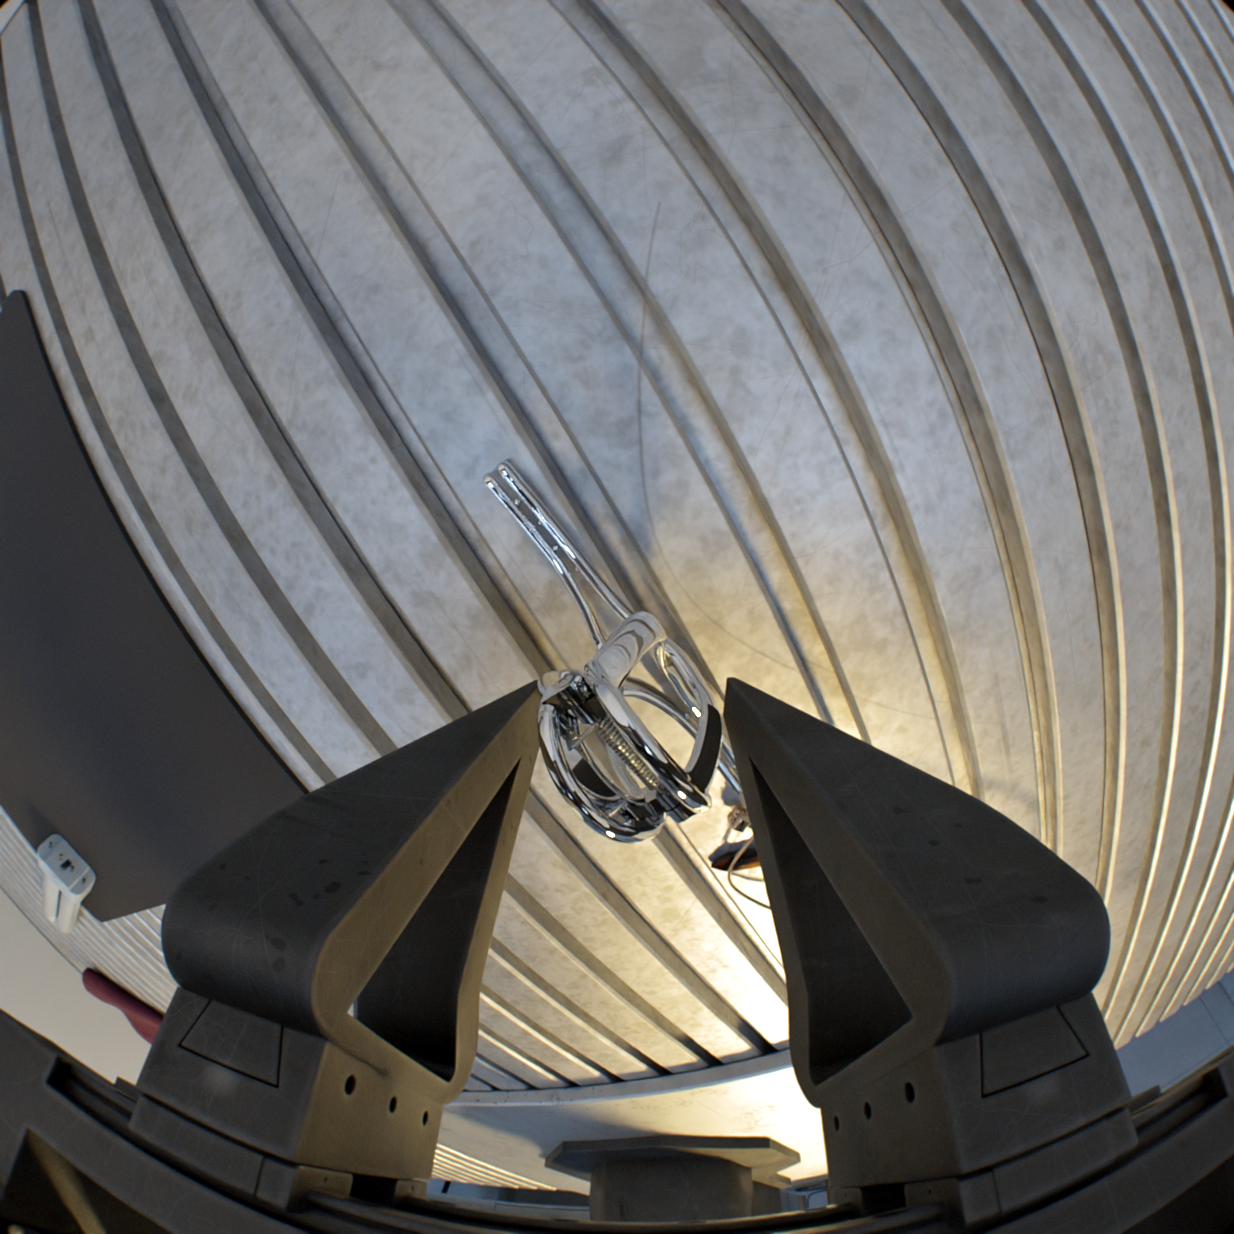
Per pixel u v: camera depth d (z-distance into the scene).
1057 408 0.112
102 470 0.125
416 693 0.145
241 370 0.121
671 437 0.115
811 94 0.083
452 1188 1.532
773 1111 0.238
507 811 0.086
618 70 0.090
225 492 0.126
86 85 0.068
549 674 0.104
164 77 0.073
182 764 0.166
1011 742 0.139
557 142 0.090
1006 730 0.138
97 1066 0.308
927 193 0.087
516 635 0.141
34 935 0.333
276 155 0.090
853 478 0.116
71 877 0.206
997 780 0.145
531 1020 0.226
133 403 0.116
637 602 0.141
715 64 0.079
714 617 0.131
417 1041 0.061
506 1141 0.298
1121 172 0.072
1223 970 0.231
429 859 0.057
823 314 0.102
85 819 0.199
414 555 0.130
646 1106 0.236
